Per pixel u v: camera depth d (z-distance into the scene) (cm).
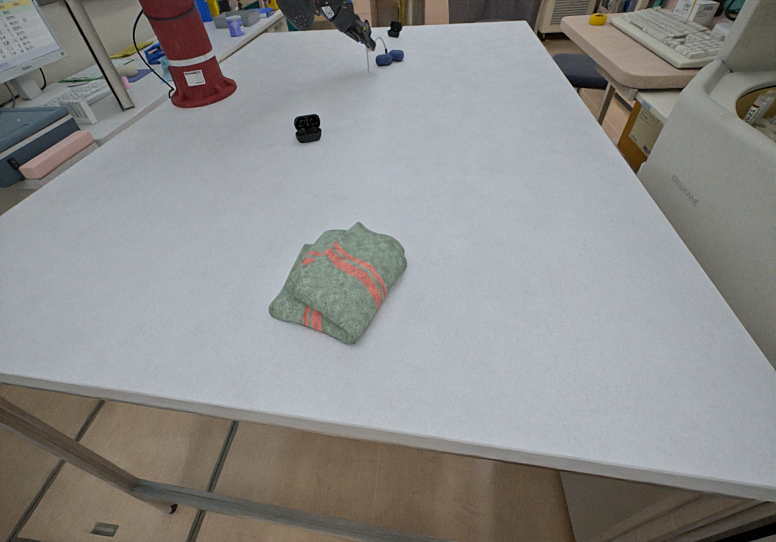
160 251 49.8
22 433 61.8
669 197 50.9
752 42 52.9
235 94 94.8
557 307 38.1
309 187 58.9
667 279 39.7
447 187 56.0
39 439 64.6
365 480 104.6
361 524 78.3
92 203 60.4
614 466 27.5
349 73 100.5
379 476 105.1
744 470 26.4
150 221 55.3
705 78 50.8
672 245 43.4
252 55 122.4
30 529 101.9
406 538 76.5
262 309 40.9
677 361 32.8
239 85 100.0
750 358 32.5
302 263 42.0
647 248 43.4
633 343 34.4
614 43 91.1
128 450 115.7
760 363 32.1
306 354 36.2
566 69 200.2
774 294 35.5
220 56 168.6
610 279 40.3
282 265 46.0
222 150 71.2
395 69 100.0
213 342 38.1
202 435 117.4
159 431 119.4
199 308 41.7
